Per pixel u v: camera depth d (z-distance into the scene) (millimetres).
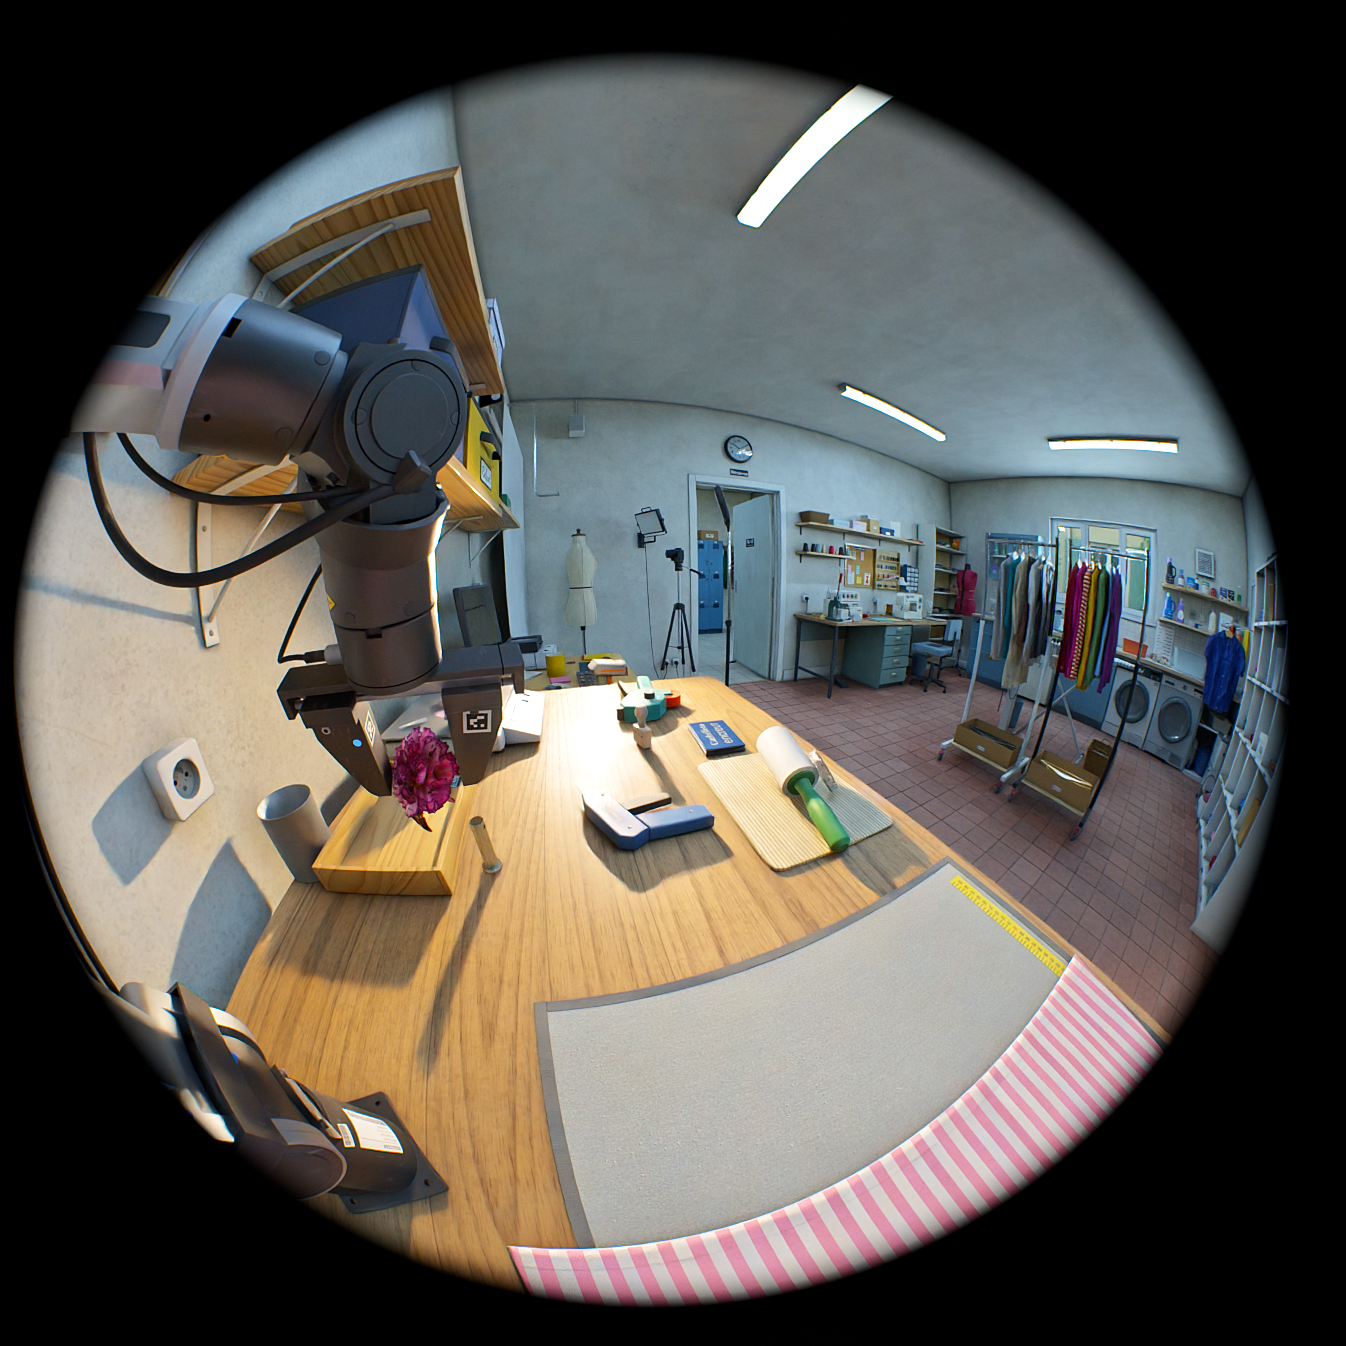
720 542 6316
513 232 621
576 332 1563
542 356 1799
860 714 2844
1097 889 559
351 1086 71
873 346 1399
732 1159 70
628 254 884
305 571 396
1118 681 1529
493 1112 96
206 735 189
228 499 56
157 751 110
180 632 153
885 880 292
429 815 409
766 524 3509
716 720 696
